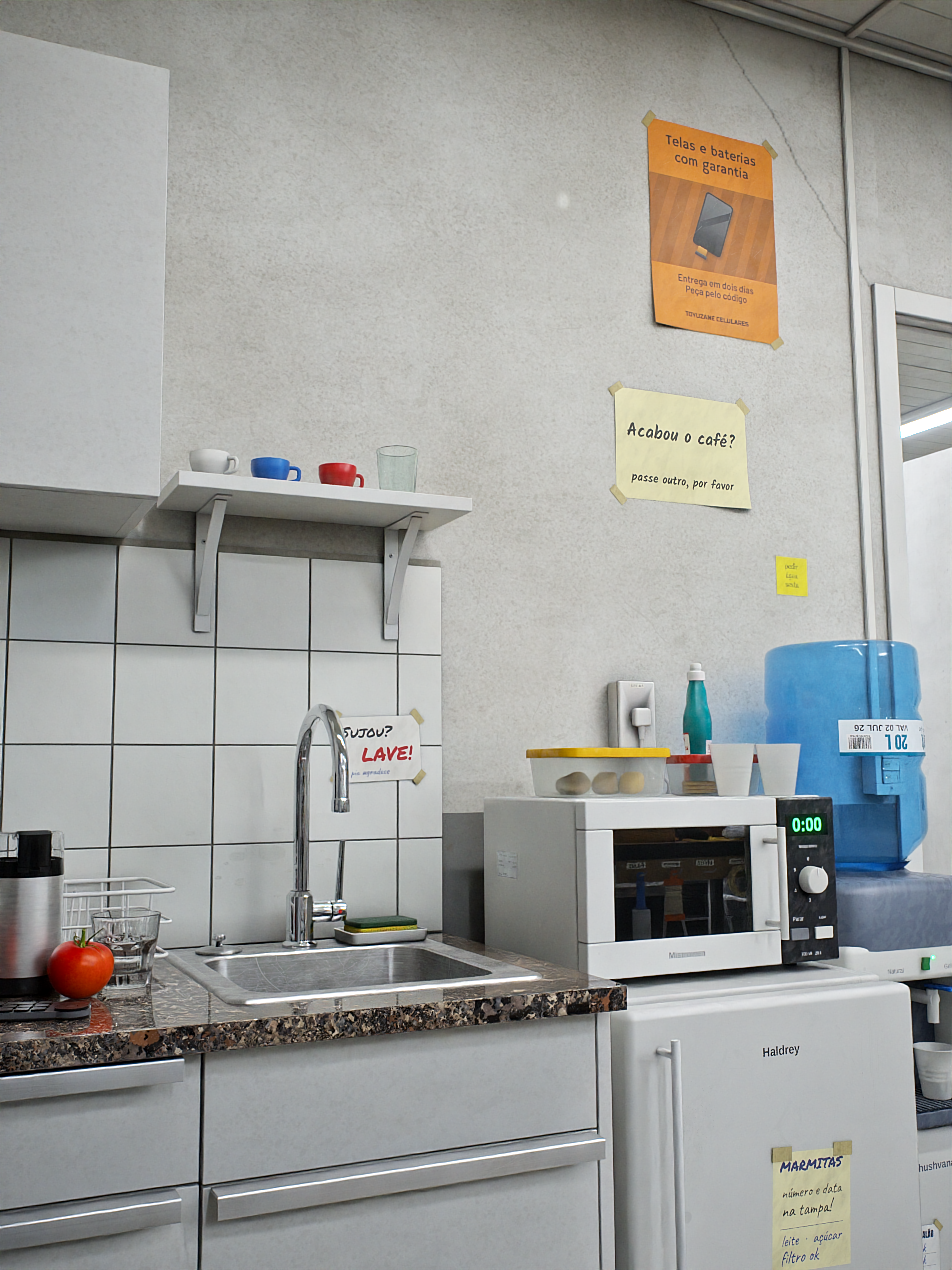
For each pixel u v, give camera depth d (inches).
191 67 78.73
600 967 65.89
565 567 86.24
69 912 69.65
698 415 92.46
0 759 69.03
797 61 100.89
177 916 72.12
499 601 83.75
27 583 70.70
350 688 78.21
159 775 72.59
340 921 76.25
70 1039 47.96
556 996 56.97
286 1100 52.77
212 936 69.73
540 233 88.48
